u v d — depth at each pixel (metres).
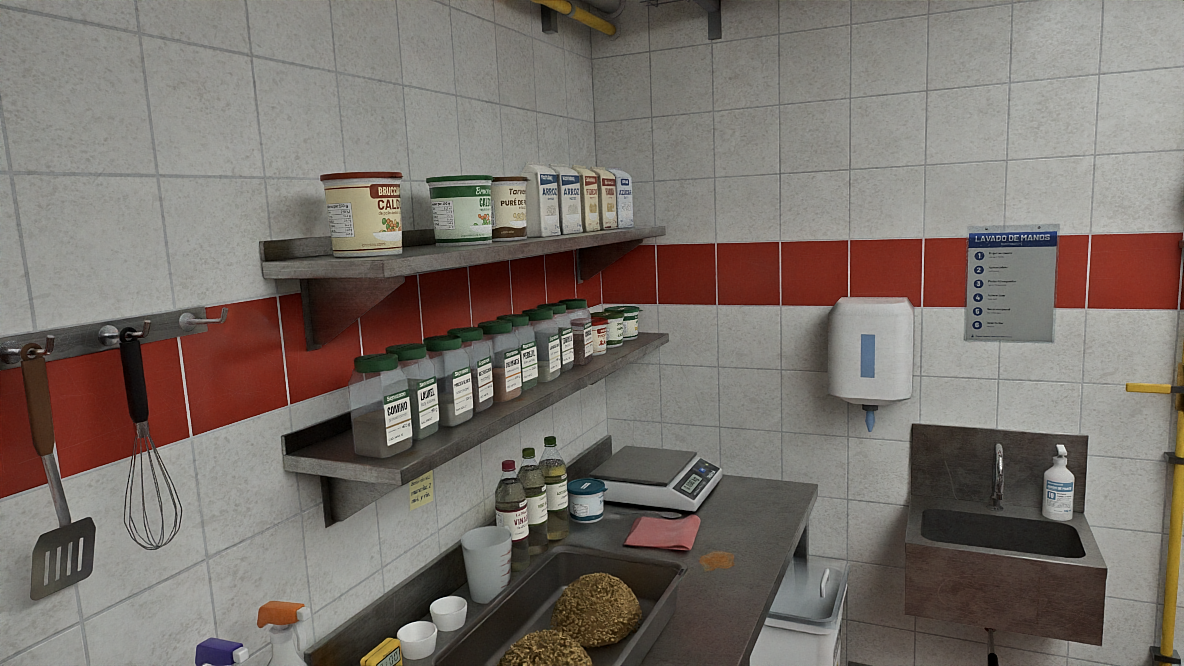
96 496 1.070
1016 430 2.163
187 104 1.184
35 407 0.948
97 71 1.058
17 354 0.953
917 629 2.375
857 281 2.285
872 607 2.421
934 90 2.123
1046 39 1.999
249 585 1.312
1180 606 2.077
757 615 1.639
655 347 2.368
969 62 2.078
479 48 1.915
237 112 1.268
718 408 2.526
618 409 2.676
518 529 1.864
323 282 1.393
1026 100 2.039
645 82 2.453
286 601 1.388
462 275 1.871
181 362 1.185
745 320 2.442
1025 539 2.113
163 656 1.169
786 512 2.171
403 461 1.300
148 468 1.140
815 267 2.328
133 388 1.058
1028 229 2.084
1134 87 1.939
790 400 2.424
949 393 2.230
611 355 2.146
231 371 1.269
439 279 1.786
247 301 1.295
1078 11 1.962
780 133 2.308
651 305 2.565
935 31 2.100
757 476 2.508
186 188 1.186
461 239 1.566
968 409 2.216
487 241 1.600
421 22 1.703
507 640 1.568
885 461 2.334
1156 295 1.989
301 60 1.390
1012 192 2.085
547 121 2.249
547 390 1.764
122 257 1.096
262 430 1.330
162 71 1.145
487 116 1.956
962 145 2.116
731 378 2.492
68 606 1.039
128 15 1.096
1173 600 2.041
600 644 1.539
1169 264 1.968
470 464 1.922
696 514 2.186
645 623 1.440
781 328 2.400
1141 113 1.942
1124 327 2.029
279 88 1.346
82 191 1.043
